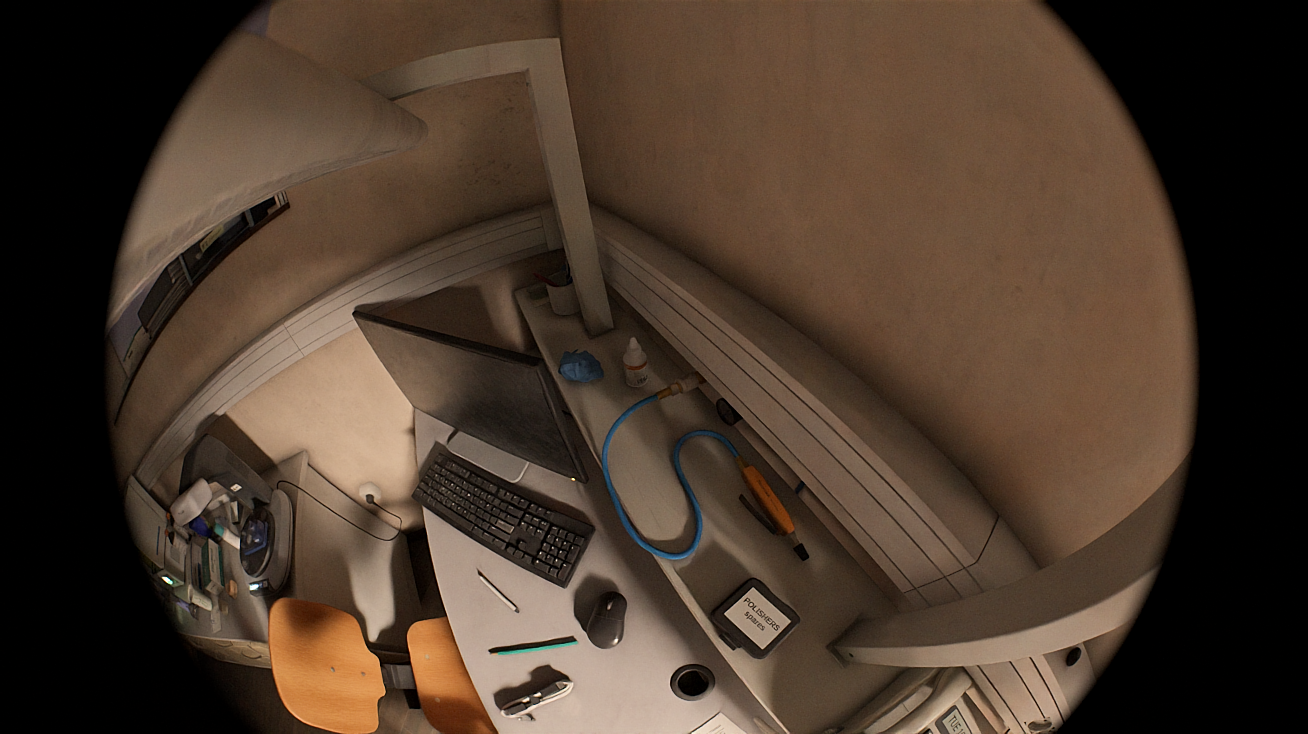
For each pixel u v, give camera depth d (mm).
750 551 360
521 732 291
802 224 272
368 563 801
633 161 478
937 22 62
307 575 465
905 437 231
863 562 345
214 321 320
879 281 227
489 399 507
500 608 472
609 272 609
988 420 166
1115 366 54
